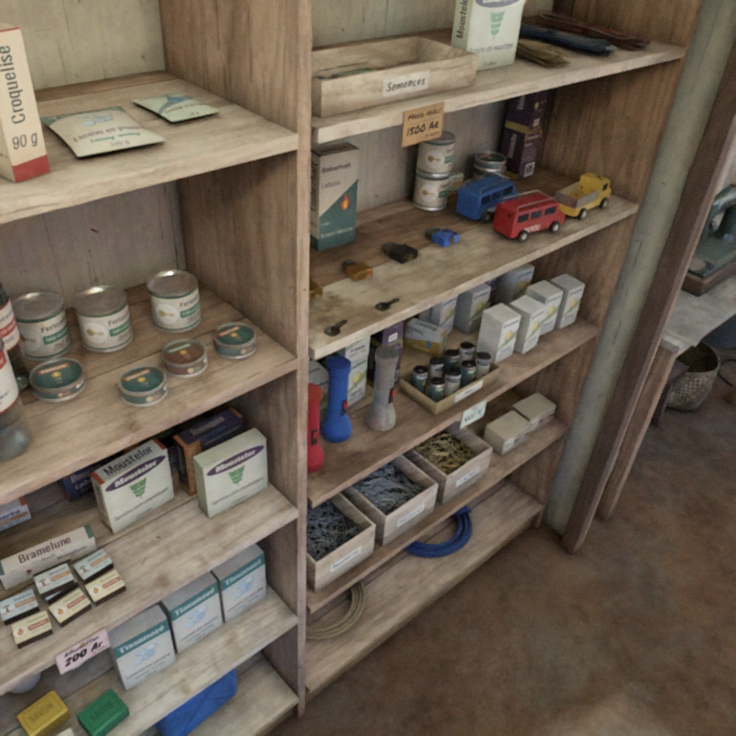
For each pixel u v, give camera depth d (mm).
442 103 990
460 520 2112
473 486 1800
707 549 2256
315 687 1712
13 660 1006
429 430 1453
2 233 999
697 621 2039
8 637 1034
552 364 1969
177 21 964
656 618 2041
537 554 2205
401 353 1661
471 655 1918
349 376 1443
